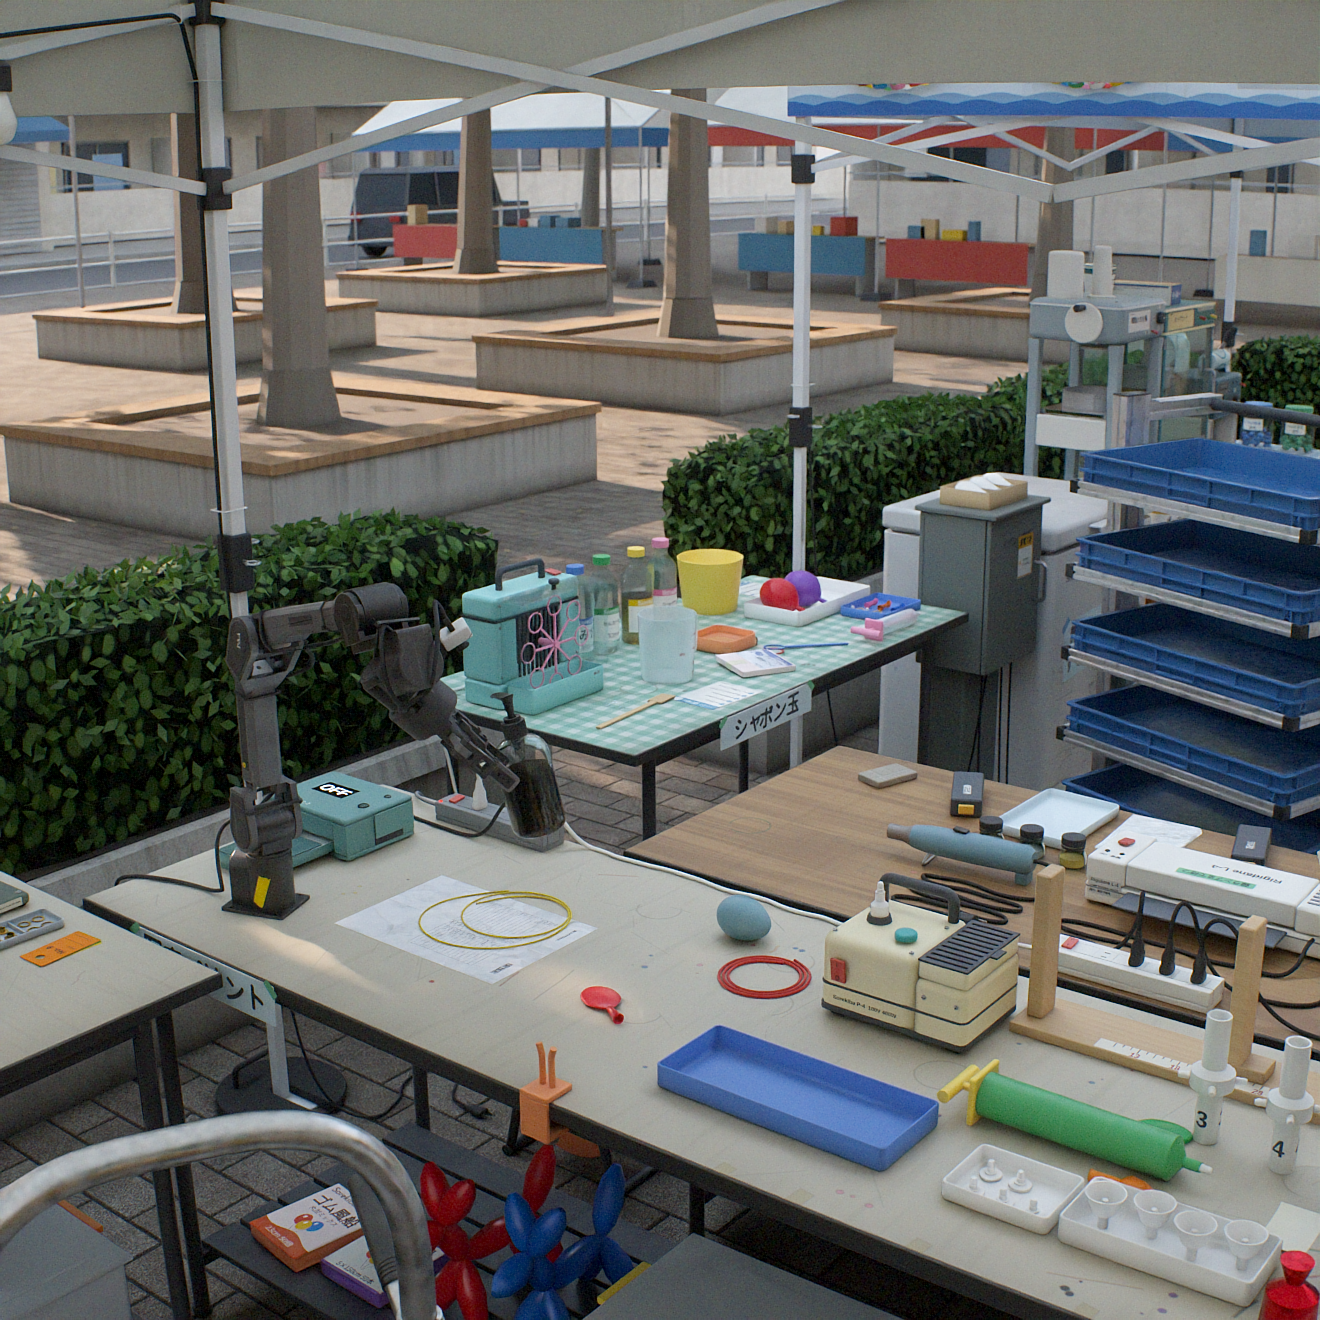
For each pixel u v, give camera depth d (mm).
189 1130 1329
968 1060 2018
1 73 2384
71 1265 2264
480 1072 1999
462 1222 2683
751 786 4884
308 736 3629
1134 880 2386
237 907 2422
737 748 5004
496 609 3235
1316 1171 1771
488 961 2275
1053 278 4811
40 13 2505
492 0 2384
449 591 3901
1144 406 3788
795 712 3431
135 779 3291
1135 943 2171
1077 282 4800
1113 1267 1626
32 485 8782
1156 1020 2101
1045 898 2040
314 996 2178
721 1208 2927
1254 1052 2018
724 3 2157
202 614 3376
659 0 2215
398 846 2651
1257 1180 1759
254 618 2263
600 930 2366
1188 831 2672
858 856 2607
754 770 4984
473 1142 3128
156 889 2492
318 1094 3238
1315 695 3366
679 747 3144
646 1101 1937
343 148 2592
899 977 2047
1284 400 7359
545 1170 2525
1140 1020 2102
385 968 2255
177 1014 3392
